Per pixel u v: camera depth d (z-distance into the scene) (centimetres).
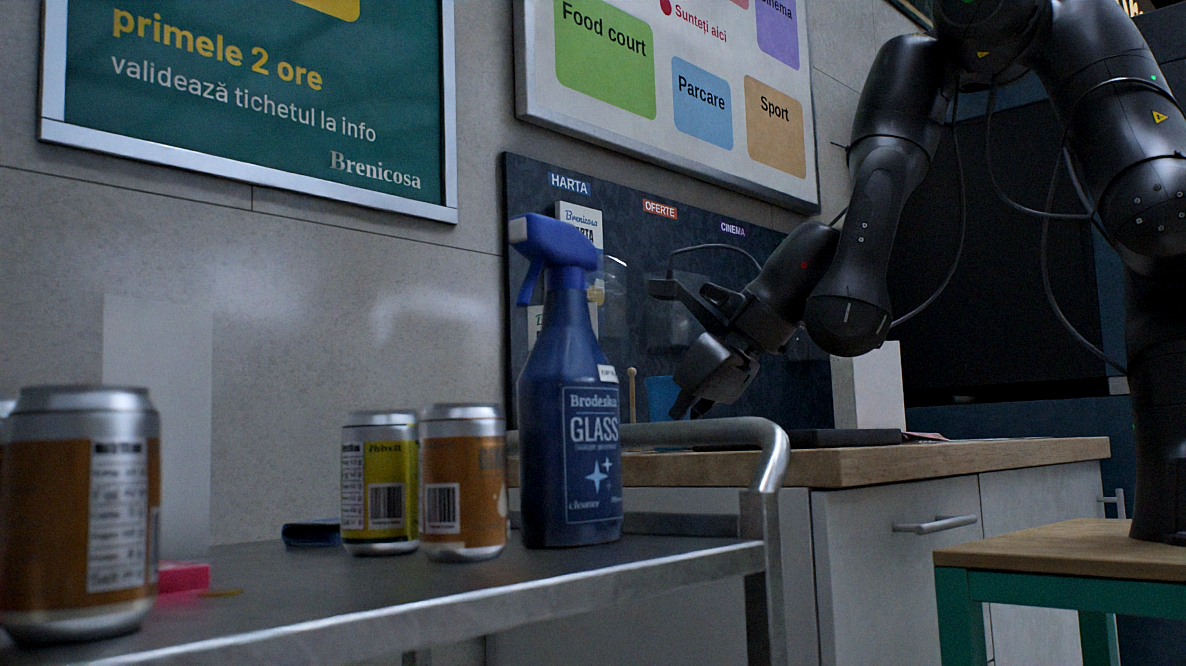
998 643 130.5
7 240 91.0
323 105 119.6
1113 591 85.5
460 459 67.8
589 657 117.6
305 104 117.6
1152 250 94.8
